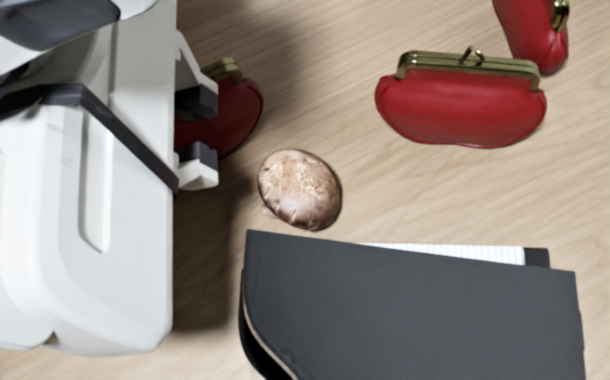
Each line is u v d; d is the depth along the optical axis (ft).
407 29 1.758
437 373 1.036
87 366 1.383
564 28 1.588
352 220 1.540
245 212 1.537
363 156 1.606
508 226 1.549
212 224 1.522
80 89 0.851
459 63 1.434
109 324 0.879
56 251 0.820
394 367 1.024
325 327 1.023
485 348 1.071
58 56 0.887
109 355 0.969
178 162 1.102
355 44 1.733
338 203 1.487
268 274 1.033
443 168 1.601
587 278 1.506
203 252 1.495
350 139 1.622
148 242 0.968
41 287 0.800
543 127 1.658
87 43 0.874
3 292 0.803
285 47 1.721
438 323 1.069
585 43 1.766
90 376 1.375
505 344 1.082
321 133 1.626
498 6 1.708
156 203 0.996
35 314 0.824
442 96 1.489
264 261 1.040
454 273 1.109
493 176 1.598
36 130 0.835
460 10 1.791
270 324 1.004
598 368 1.425
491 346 1.075
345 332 1.027
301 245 1.065
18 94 0.861
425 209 1.558
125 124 0.966
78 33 0.695
